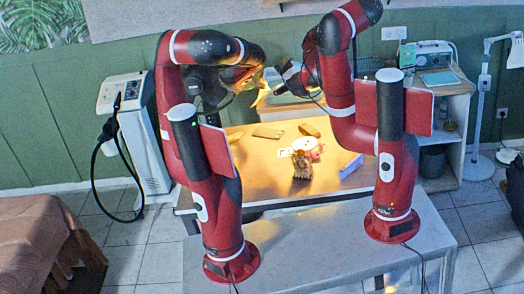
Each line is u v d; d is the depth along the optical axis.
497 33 2.854
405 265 1.513
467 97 2.517
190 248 1.456
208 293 1.304
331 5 2.489
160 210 2.640
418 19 2.661
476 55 2.910
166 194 2.624
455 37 2.800
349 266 1.448
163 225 2.530
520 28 2.872
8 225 1.578
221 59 1.194
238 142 1.999
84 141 2.577
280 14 2.439
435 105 2.994
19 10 1.998
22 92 2.251
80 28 2.176
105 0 2.075
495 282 2.325
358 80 1.352
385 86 1.265
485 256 2.480
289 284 1.368
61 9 2.076
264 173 1.818
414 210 1.675
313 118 2.196
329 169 1.860
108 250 2.297
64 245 1.784
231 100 2.177
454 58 2.883
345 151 1.972
